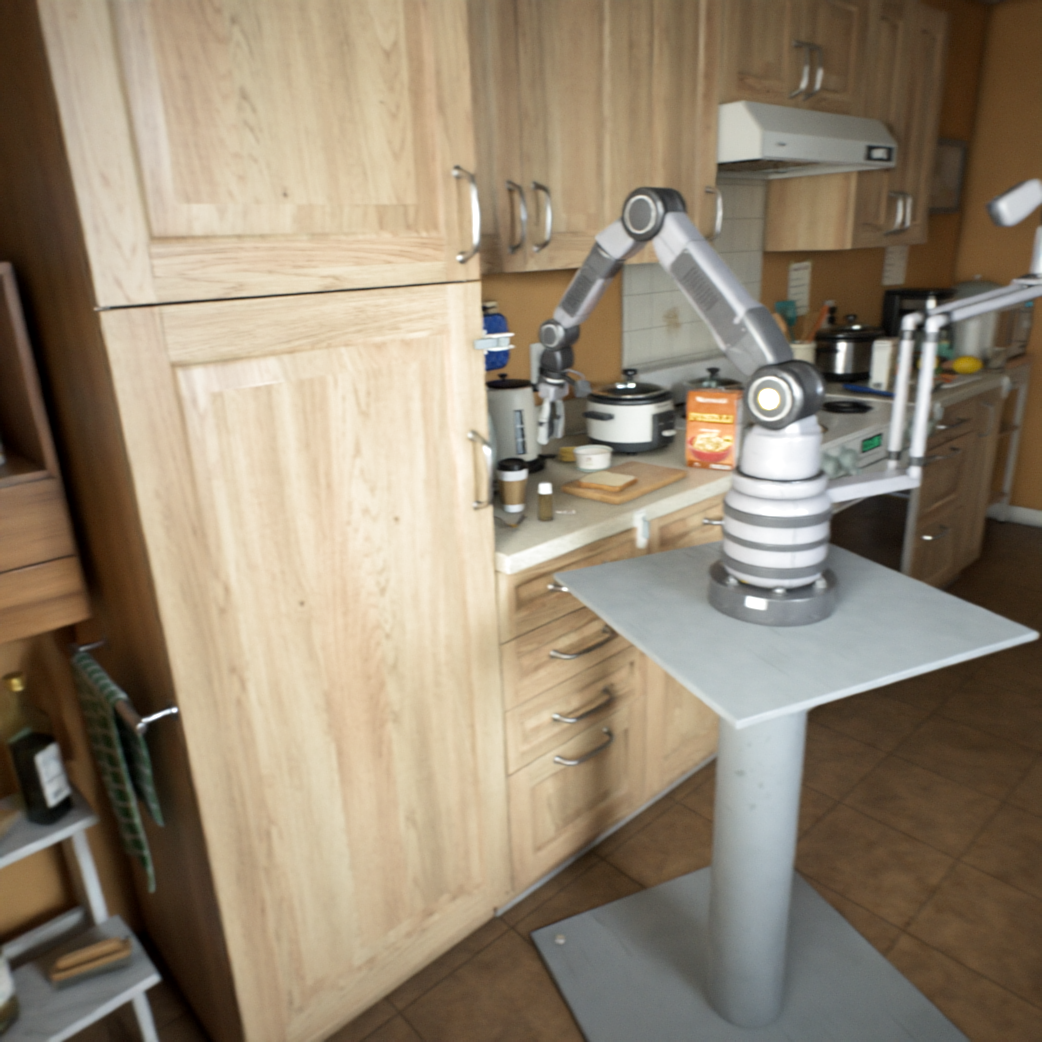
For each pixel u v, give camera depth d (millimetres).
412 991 1669
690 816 2141
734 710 1023
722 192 2673
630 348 2532
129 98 949
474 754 1589
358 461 1261
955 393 2779
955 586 3448
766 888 1436
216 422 1095
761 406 1197
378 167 1175
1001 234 3896
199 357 1060
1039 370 3919
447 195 1263
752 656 1153
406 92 1179
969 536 3310
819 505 1211
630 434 2106
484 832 1655
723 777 1417
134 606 1192
